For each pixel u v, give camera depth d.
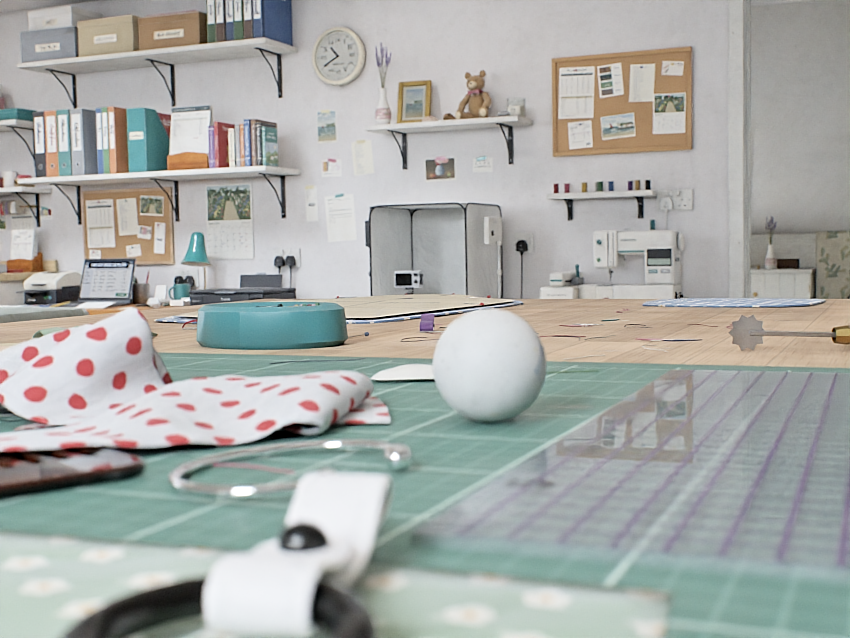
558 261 4.725
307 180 5.165
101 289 5.352
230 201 5.330
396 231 4.773
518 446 0.328
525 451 0.319
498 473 0.289
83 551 0.220
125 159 5.277
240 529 0.236
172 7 5.386
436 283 4.898
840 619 0.173
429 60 4.889
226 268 5.370
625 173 4.589
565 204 4.696
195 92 5.369
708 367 0.527
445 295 1.351
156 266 5.528
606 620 0.174
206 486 0.260
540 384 0.366
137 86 5.497
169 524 0.241
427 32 4.884
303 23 5.117
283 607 0.163
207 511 0.253
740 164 4.392
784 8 5.942
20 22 5.751
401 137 4.967
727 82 4.406
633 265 4.602
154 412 0.347
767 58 6.276
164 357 0.630
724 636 0.166
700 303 1.110
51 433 0.323
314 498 0.205
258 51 5.086
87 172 5.307
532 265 4.771
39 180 5.370
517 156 4.763
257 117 5.245
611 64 4.569
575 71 4.629
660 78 4.497
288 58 5.160
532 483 0.263
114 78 5.547
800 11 5.937
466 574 0.199
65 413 0.387
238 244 5.329
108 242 5.611
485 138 4.814
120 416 0.357
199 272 5.432
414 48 4.913
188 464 0.294
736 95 4.380
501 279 4.779
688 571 0.199
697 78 4.450
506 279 4.821
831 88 6.372
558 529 0.220
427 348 0.692
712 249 4.474
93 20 5.233
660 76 4.496
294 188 5.195
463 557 0.211
